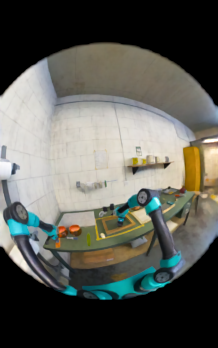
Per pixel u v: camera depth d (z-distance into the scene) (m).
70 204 1.153
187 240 0.511
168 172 1.611
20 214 0.158
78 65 0.392
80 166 1.184
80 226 0.751
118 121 1.304
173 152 1.672
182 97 0.735
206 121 0.903
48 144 0.993
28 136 0.503
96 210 1.170
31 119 0.485
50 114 0.914
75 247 0.447
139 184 1.409
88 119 1.188
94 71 0.587
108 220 0.876
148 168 1.451
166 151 1.590
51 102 0.829
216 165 1.189
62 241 0.493
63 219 0.870
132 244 0.856
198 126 1.595
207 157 1.693
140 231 0.586
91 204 1.227
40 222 0.282
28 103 0.336
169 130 1.657
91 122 1.201
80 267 0.501
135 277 0.144
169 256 0.116
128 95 1.251
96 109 1.211
